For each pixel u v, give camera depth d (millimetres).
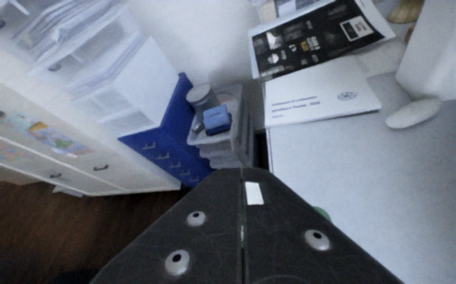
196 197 67
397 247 204
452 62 226
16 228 1989
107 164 956
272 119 385
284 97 410
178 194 1332
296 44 477
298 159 317
